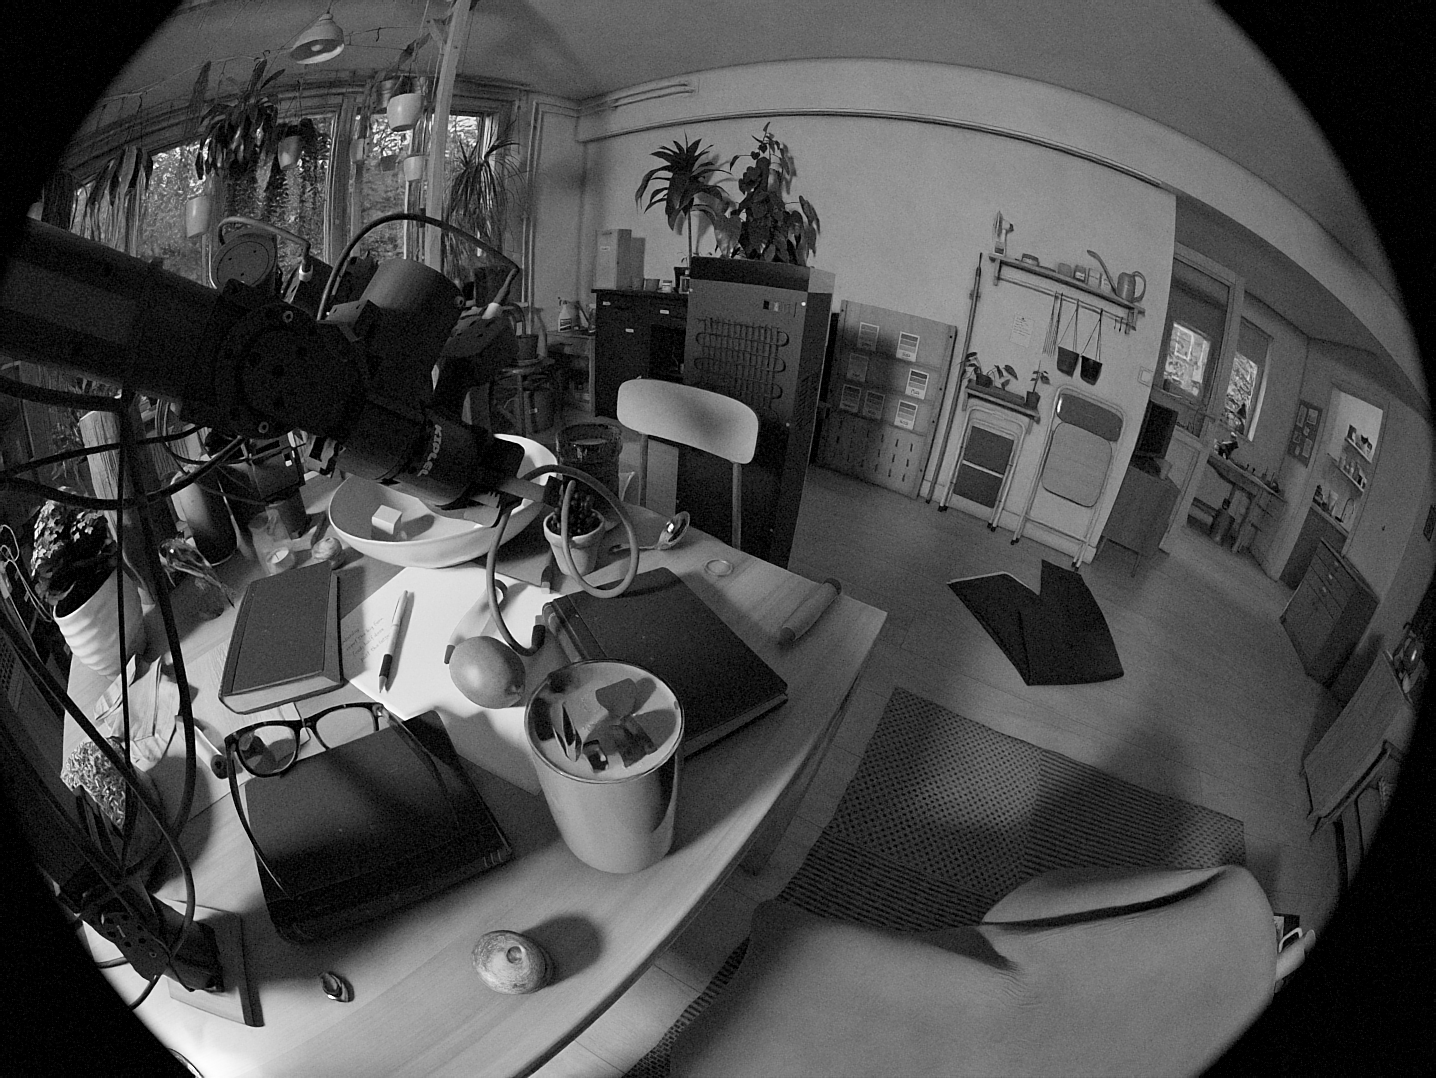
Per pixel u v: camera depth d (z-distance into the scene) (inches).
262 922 5.23
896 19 39.42
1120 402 65.44
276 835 7.07
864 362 92.97
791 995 13.18
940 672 55.31
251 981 3.40
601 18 48.90
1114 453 69.90
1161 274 48.64
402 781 9.90
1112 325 60.57
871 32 46.41
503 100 80.68
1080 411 71.00
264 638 12.76
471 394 96.65
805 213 79.67
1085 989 7.22
